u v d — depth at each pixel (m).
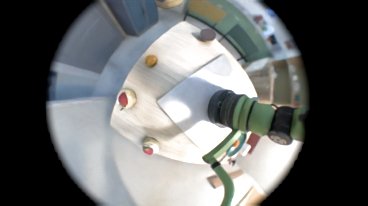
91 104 0.245
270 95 0.351
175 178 0.210
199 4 0.199
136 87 0.252
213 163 0.130
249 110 0.124
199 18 0.800
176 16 0.826
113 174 0.080
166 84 0.269
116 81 0.855
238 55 1.143
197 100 0.278
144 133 0.274
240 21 0.347
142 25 0.615
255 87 0.614
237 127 0.160
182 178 0.221
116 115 0.247
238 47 0.962
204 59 0.280
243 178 0.196
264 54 0.497
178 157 0.313
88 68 0.408
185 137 0.303
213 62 0.274
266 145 0.276
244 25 0.364
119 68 0.838
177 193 0.118
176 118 0.274
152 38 0.859
